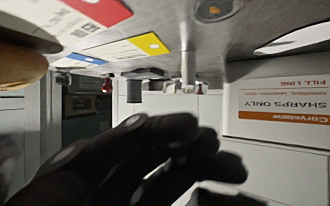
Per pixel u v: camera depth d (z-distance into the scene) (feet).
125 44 0.442
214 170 0.195
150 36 0.383
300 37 0.394
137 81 1.380
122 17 0.290
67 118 4.784
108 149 0.165
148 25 0.332
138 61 0.678
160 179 0.228
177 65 0.772
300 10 0.276
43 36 0.380
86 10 0.266
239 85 0.656
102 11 0.269
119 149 0.167
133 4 0.255
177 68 0.857
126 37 0.399
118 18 0.294
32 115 3.234
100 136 0.185
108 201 0.168
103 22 0.309
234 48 0.497
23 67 0.430
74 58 0.603
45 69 0.516
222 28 0.349
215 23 0.324
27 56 0.434
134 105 1.766
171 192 0.211
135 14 0.287
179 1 0.248
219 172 0.189
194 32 0.370
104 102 8.111
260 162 1.063
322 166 0.890
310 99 0.528
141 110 1.698
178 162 0.240
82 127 6.787
